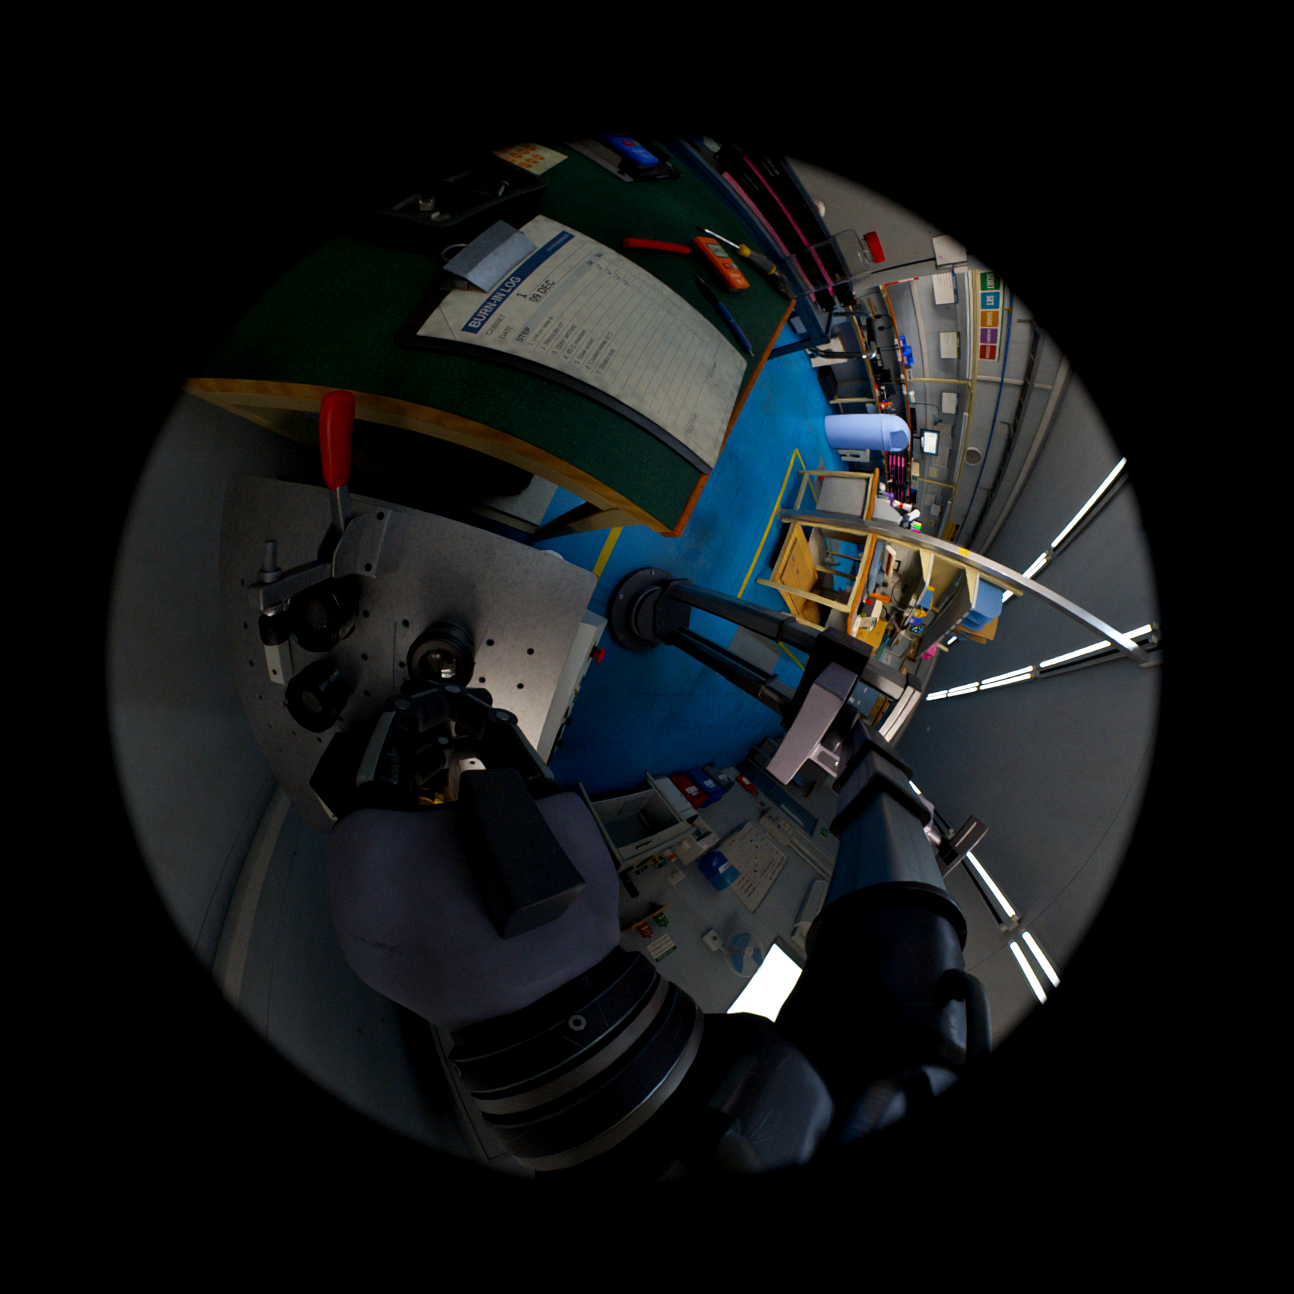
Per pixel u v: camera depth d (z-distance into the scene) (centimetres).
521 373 7.3
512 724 10.4
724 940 92.4
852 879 5.9
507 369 6.6
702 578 138.6
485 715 10.0
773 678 81.8
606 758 171.3
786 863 185.2
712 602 91.8
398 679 17.9
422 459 34.3
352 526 6.9
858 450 133.4
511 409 8.9
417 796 6.8
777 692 76.3
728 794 300.3
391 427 19.7
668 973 64.8
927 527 174.1
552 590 24.0
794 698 65.3
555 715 47.3
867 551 97.6
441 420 7.5
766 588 184.1
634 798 185.8
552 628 26.1
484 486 49.6
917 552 70.8
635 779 212.3
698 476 18.7
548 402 9.7
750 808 281.5
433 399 5.5
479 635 21.7
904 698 34.8
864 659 42.3
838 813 15.5
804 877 163.1
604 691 138.8
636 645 129.5
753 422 96.3
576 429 11.9
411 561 14.6
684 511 20.2
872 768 14.7
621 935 89.2
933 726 186.1
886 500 85.4
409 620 16.7
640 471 16.0
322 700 9.4
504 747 8.7
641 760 199.7
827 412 119.8
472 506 51.9
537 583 22.8
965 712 106.4
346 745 13.0
